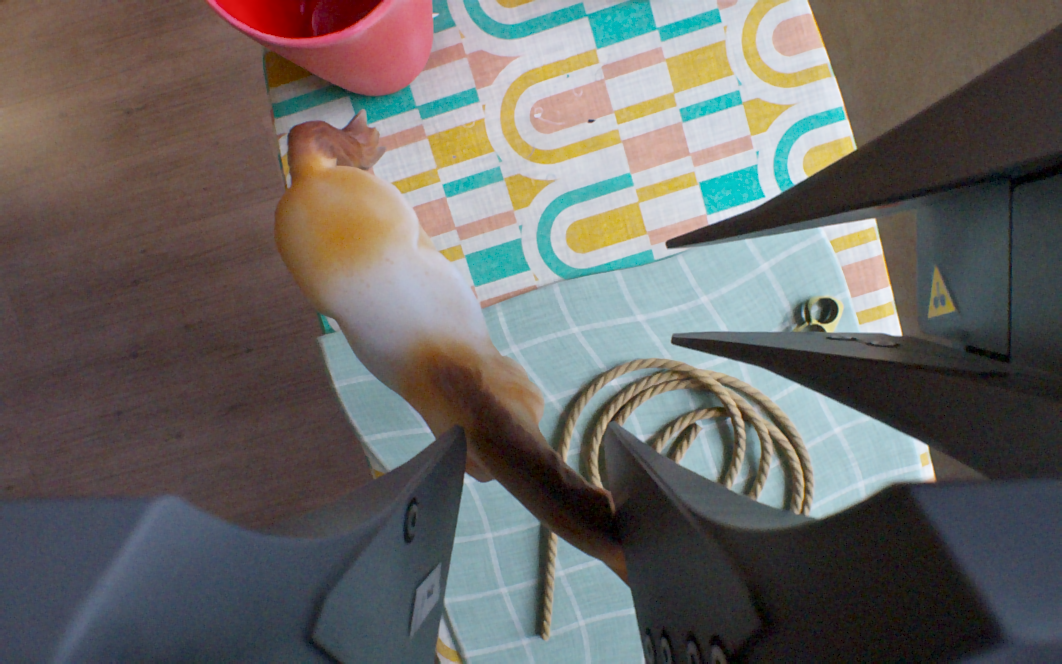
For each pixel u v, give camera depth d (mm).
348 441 1262
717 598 66
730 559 63
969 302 129
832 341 146
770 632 54
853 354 123
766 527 58
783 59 303
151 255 1217
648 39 302
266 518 1287
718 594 65
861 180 113
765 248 313
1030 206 103
